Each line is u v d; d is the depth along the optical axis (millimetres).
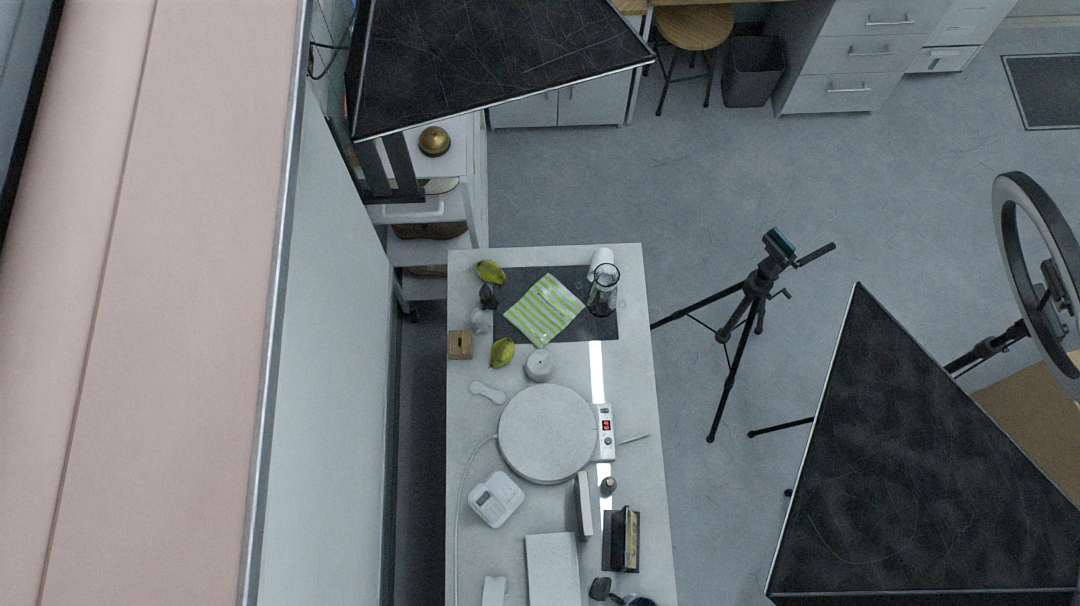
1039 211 1240
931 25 2659
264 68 763
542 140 3157
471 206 2050
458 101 929
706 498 2601
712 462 2647
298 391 1293
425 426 2706
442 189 2178
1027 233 2969
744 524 2567
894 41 2730
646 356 2012
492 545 1835
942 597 1069
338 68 2009
